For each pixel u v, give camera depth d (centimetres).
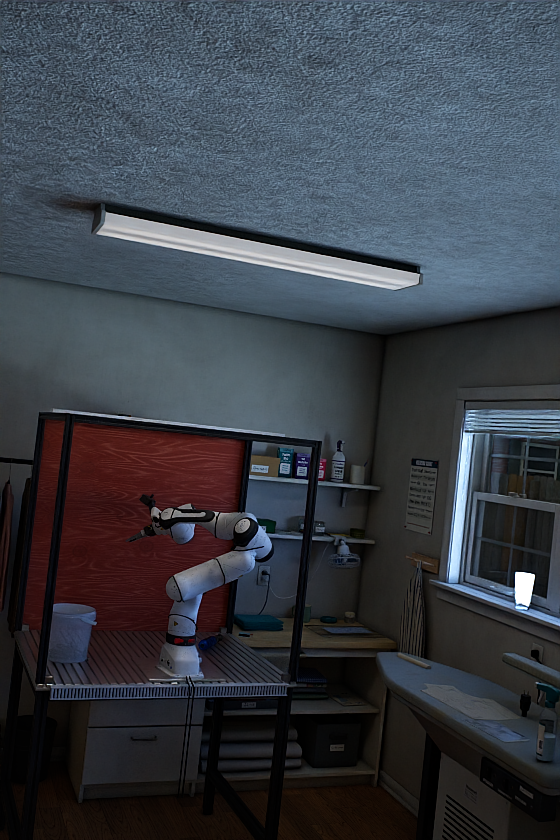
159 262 376.5
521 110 177.0
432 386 472.0
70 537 390.4
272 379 503.3
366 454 526.5
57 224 324.3
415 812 437.9
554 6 136.2
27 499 414.9
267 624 465.9
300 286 397.7
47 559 386.6
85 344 463.5
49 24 160.9
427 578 455.3
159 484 406.2
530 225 259.2
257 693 335.6
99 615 396.0
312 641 451.5
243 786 445.4
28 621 383.7
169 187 259.6
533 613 372.2
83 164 245.7
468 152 204.0
